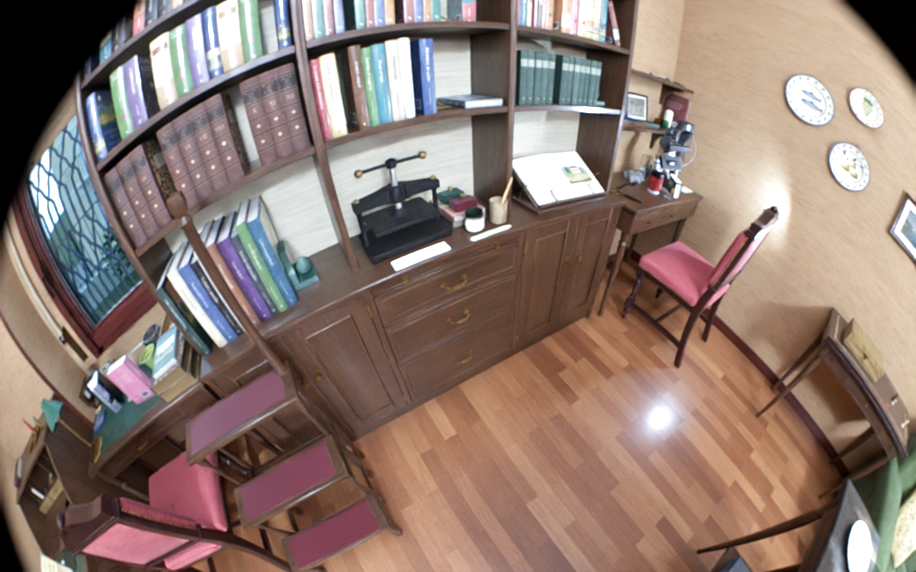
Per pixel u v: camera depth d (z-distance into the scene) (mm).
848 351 831
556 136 1177
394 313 1018
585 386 1618
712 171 1359
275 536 1118
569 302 1628
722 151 1220
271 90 397
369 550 1135
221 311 674
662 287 1528
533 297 1422
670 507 1231
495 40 605
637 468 1352
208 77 259
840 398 1124
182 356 678
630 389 1606
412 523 1216
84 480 416
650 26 800
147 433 658
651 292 2081
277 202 773
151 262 473
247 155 597
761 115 861
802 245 1076
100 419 576
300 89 467
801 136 729
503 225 1057
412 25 435
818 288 1084
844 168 596
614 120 1011
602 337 1816
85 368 579
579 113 1123
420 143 919
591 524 1213
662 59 1005
